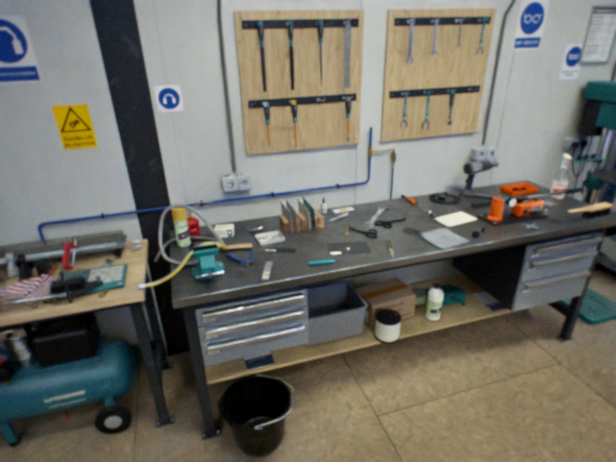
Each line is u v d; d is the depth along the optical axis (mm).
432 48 2267
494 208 2202
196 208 2269
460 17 2236
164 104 1999
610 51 2634
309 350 2305
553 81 2615
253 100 2096
